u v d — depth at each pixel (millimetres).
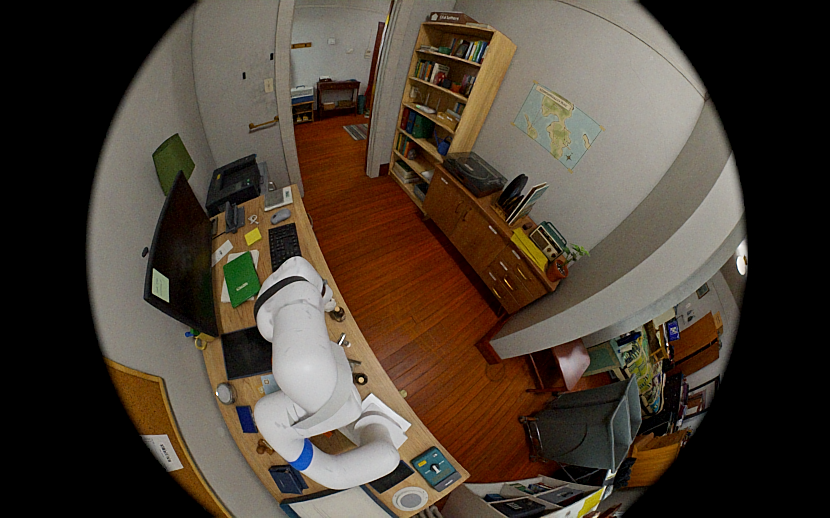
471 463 831
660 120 298
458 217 1521
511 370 1336
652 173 502
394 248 1768
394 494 292
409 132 1789
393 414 468
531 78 884
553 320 784
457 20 769
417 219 2054
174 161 268
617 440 351
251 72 640
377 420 396
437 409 1072
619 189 749
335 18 1609
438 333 1413
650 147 449
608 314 525
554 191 1169
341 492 255
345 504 224
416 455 403
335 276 1471
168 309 167
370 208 1984
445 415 1053
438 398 1122
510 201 1234
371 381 529
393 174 2300
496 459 853
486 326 1533
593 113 683
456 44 1020
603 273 626
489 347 1275
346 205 1930
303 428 149
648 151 473
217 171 819
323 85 2519
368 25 2030
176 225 259
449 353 1338
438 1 768
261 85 777
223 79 516
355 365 540
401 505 260
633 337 859
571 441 573
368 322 1336
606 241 865
